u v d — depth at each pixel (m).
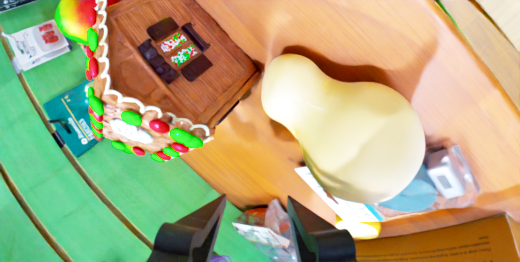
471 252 0.113
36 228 0.184
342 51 0.157
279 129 0.217
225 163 0.301
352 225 0.203
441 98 0.128
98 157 0.303
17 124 0.256
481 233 0.119
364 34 0.145
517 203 0.108
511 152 0.106
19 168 0.220
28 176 0.222
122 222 0.260
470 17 0.692
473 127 0.119
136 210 0.277
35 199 0.208
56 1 0.438
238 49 0.202
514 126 0.102
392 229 0.191
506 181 0.111
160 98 0.137
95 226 0.229
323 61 0.167
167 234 0.085
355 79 0.158
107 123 0.144
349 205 0.190
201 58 0.170
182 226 0.093
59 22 0.218
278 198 0.272
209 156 0.317
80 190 0.253
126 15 0.161
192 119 0.138
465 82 0.117
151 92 0.137
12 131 0.245
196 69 0.162
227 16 0.198
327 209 0.231
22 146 0.242
